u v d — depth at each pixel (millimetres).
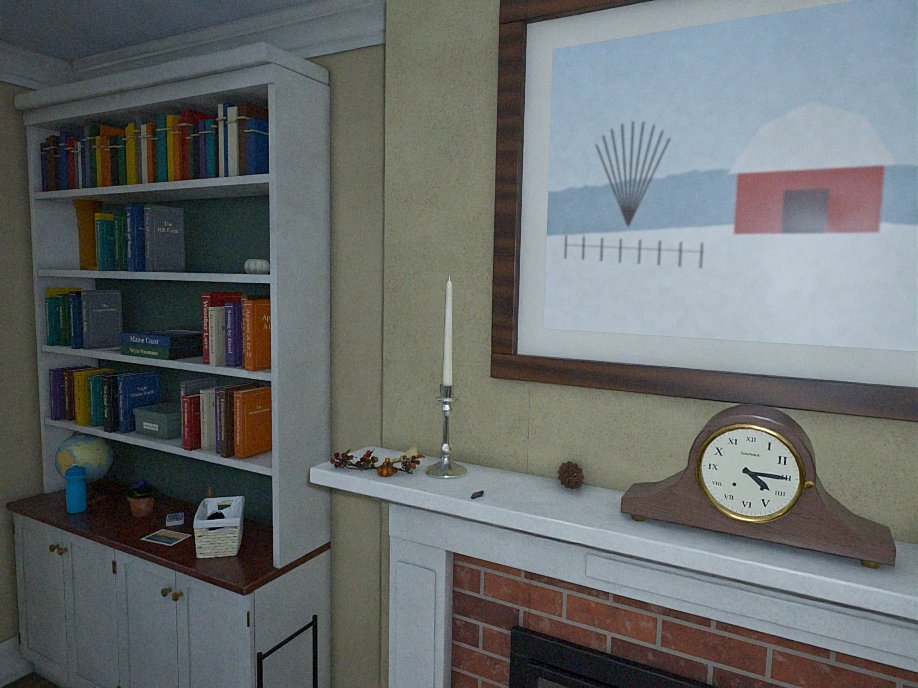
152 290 2770
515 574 1433
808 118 1092
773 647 1183
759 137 1130
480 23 1379
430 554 1495
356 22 2111
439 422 1512
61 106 2539
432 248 1483
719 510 1056
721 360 1191
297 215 2130
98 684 2539
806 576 954
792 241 1118
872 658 1069
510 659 1430
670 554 1049
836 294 1092
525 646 1409
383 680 1660
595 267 1292
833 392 1086
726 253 1171
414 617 1525
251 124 2116
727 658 1224
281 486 2149
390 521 1538
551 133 1314
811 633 1111
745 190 1148
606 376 1275
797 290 1120
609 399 1308
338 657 2433
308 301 2205
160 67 2187
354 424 2303
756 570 987
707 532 1102
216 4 2143
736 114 1145
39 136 2711
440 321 1488
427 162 1471
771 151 1123
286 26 2212
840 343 1095
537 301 1360
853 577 944
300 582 2266
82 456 2683
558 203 1319
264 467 2168
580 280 1309
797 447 1004
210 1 2120
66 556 2564
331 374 2337
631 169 1242
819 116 1083
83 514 2610
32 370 2804
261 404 2304
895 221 1044
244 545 2346
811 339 1116
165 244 2456
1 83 2624
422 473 1397
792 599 1121
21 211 2723
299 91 2100
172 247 2483
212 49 2426
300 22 2176
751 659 1203
